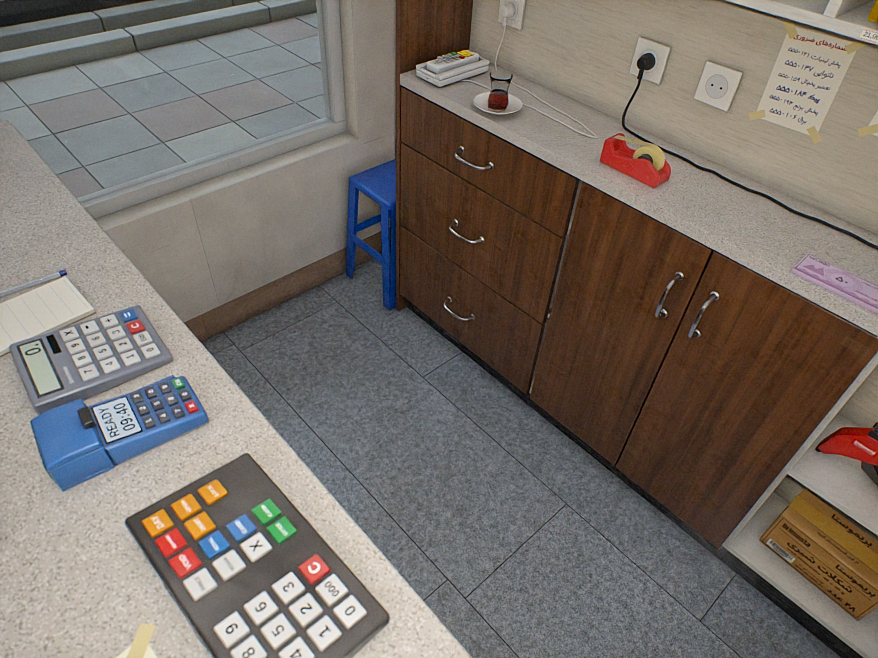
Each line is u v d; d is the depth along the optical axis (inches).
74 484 28.51
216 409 32.18
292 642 22.92
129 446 29.14
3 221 42.99
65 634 24.03
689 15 51.54
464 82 65.75
